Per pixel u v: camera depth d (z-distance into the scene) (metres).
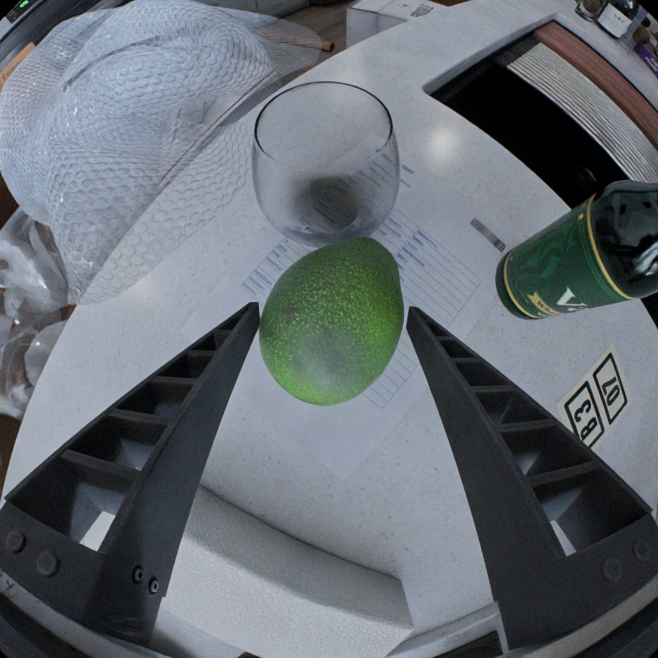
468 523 0.195
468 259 0.214
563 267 0.129
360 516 0.199
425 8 0.757
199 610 0.135
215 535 0.155
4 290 0.632
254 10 1.107
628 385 0.199
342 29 1.315
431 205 0.219
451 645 0.164
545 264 0.144
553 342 0.206
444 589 0.189
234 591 0.136
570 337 0.206
